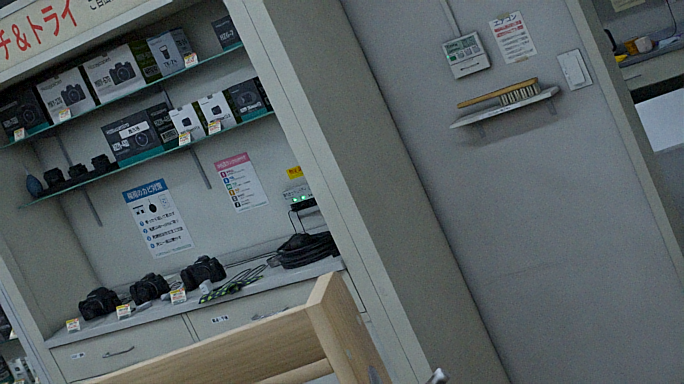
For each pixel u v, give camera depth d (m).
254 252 3.829
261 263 3.652
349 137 3.187
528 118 3.277
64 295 4.036
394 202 3.298
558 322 3.460
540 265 3.421
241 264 3.792
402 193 3.359
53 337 3.833
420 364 3.185
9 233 3.903
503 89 3.203
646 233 3.237
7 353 4.574
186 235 3.948
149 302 3.679
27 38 3.422
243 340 1.084
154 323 3.579
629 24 6.707
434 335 3.254
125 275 4.141
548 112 3.244
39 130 3.884
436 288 3.357
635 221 3.240
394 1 3.337
